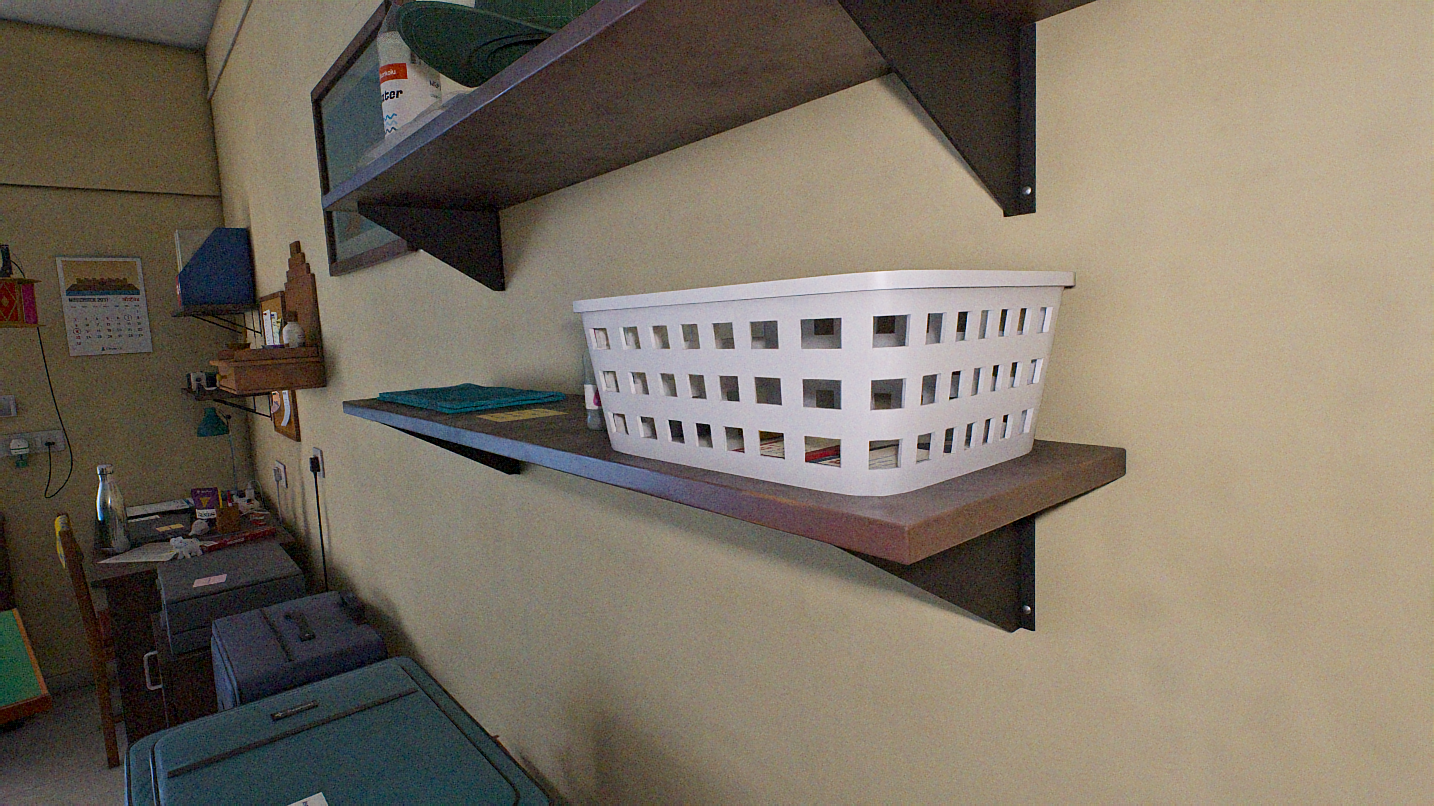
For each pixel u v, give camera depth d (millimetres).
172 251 3299
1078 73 456
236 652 1676
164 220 3275
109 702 2535
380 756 863
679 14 432
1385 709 375
